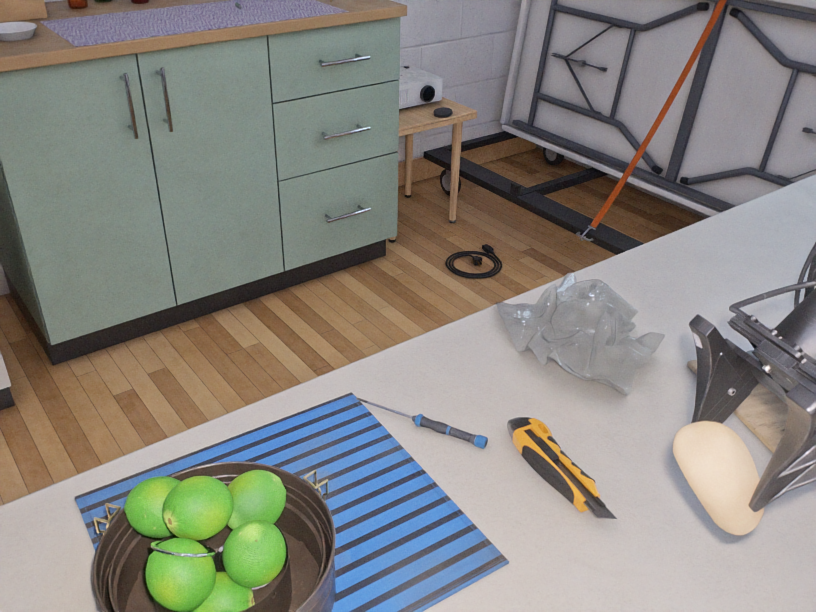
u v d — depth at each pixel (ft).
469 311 8.414
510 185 9.926
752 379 2.045
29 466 6.291
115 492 2.781
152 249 7.283
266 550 2.183
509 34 11.298
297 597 2.417
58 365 7.448
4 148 6.124
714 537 2.672
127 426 6.725
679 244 4.543
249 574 2.175
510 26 11.242
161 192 7.086
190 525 2.169
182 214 7.311
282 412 3.189
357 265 9.235
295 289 8.736
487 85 11.478
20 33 6.192
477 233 10.016
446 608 2.410
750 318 1.843
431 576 2.498
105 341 7.670
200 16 7.082
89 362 7.499
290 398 3.267
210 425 3.113
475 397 3.297
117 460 2.934
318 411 3.183
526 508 2.768
